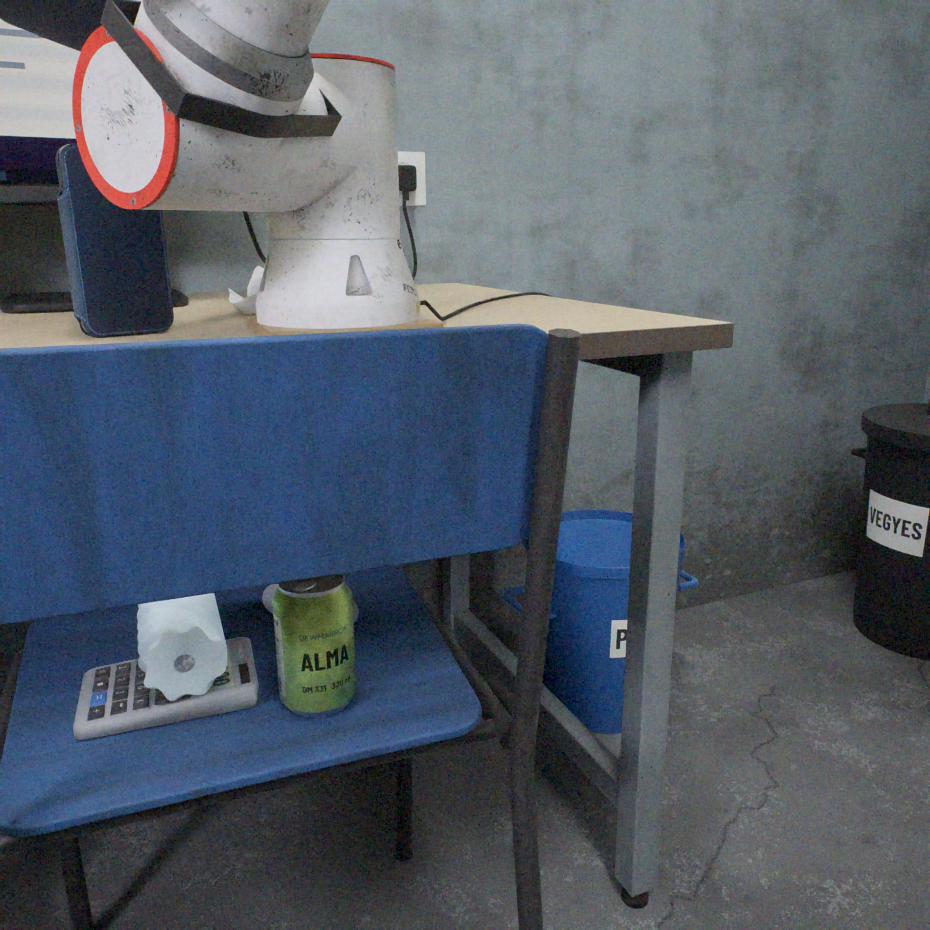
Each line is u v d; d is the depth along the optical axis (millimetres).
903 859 1135
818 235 1750
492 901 1066
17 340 725
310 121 597
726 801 1247
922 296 1927
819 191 1720
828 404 1890
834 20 1626
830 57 1645
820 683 1563
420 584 1561
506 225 1448
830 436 1920
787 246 1722
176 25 511
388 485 542
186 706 677
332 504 534
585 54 1428
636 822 1007
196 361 465
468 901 1066
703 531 1830
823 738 1398
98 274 724
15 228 1146
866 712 1471
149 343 455
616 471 1687
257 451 500
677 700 1509
